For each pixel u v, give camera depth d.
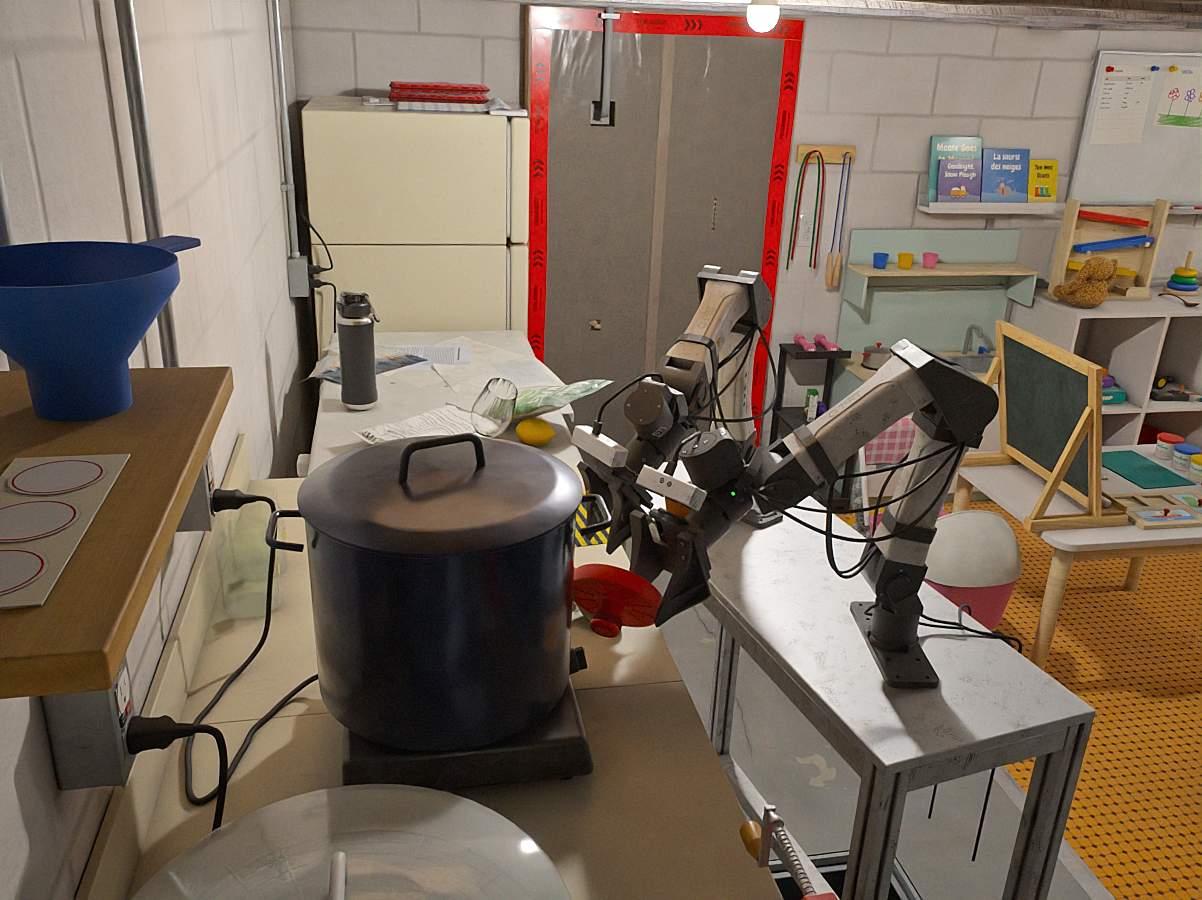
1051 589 2.656
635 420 1.370
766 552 1.662
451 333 2.833
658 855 1.025
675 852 1.030
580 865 1.008
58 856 0.808
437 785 1.071
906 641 1.385
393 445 1.148
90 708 0.789
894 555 1.328
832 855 2.216
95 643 0.386
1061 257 3.796
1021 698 1.319
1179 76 3.789
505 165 2.784
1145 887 2.165
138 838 0.993
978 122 3.714
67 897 0.826
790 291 3.815
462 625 0.983
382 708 1.023
